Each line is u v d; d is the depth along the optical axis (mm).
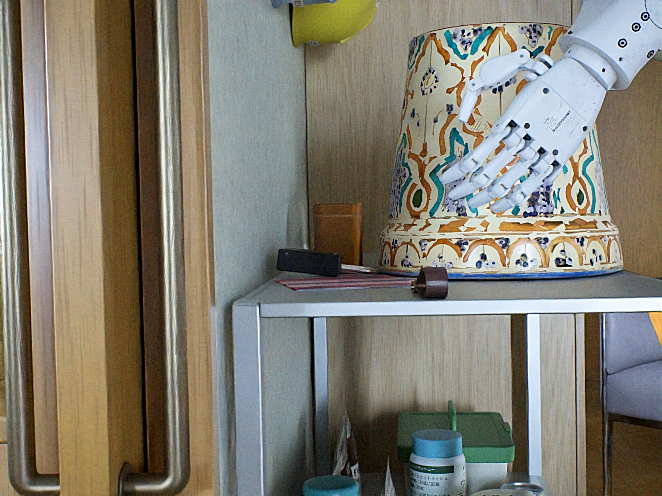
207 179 710
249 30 1043
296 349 1528
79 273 634
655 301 791
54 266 635
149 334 713
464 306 799
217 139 824
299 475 1538
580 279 996
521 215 1003
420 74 1079
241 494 816
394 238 1078
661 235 5071
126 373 686
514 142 855
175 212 656
